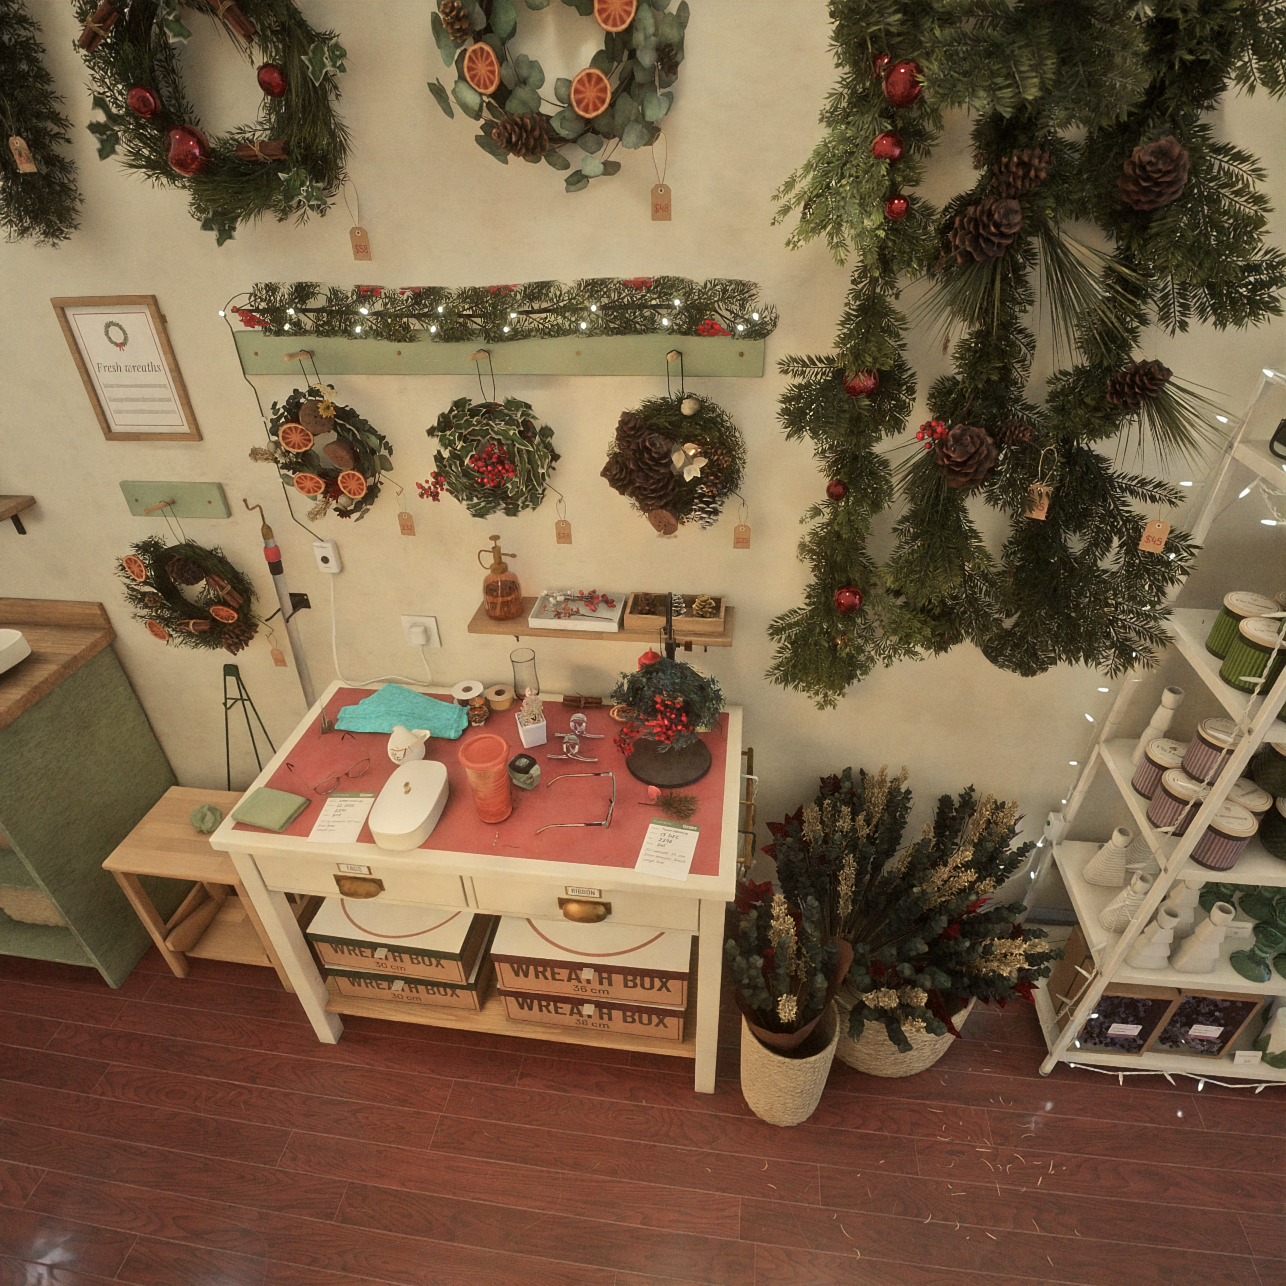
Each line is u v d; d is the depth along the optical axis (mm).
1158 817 1385
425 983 1731
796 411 1209
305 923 2066
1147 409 1181
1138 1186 1556
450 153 1236
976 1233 1500
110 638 1899
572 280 1292
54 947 1979
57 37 1211
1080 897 1664
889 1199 1556
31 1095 1762
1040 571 1411
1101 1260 1452
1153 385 1128
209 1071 1809
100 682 1893
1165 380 1124
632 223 1258
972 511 1449
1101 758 1625
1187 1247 1462
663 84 1119
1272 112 1061
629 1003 1643
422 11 1134
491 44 1081
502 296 1288
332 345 1420
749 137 1169
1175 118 1026
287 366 1455
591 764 1599
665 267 1288
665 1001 1624
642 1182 1596
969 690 1671
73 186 1338
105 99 1158
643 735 1657
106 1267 1478
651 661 1616
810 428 1207
